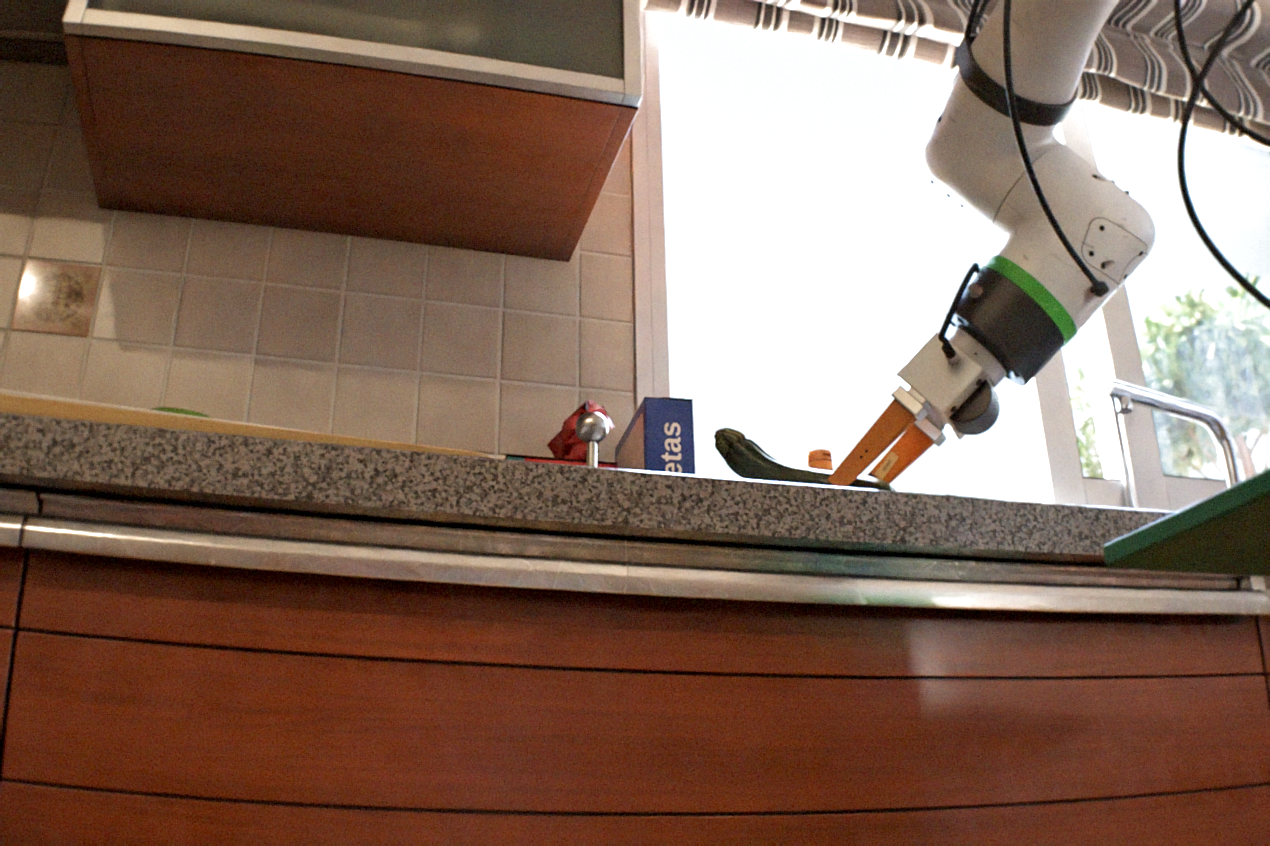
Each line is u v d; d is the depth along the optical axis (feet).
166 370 4.365
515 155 4.315
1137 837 2.559
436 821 2.176
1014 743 2.572
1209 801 2.649
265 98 3.951
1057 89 3.123
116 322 4.376
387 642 2.290
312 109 4.021
